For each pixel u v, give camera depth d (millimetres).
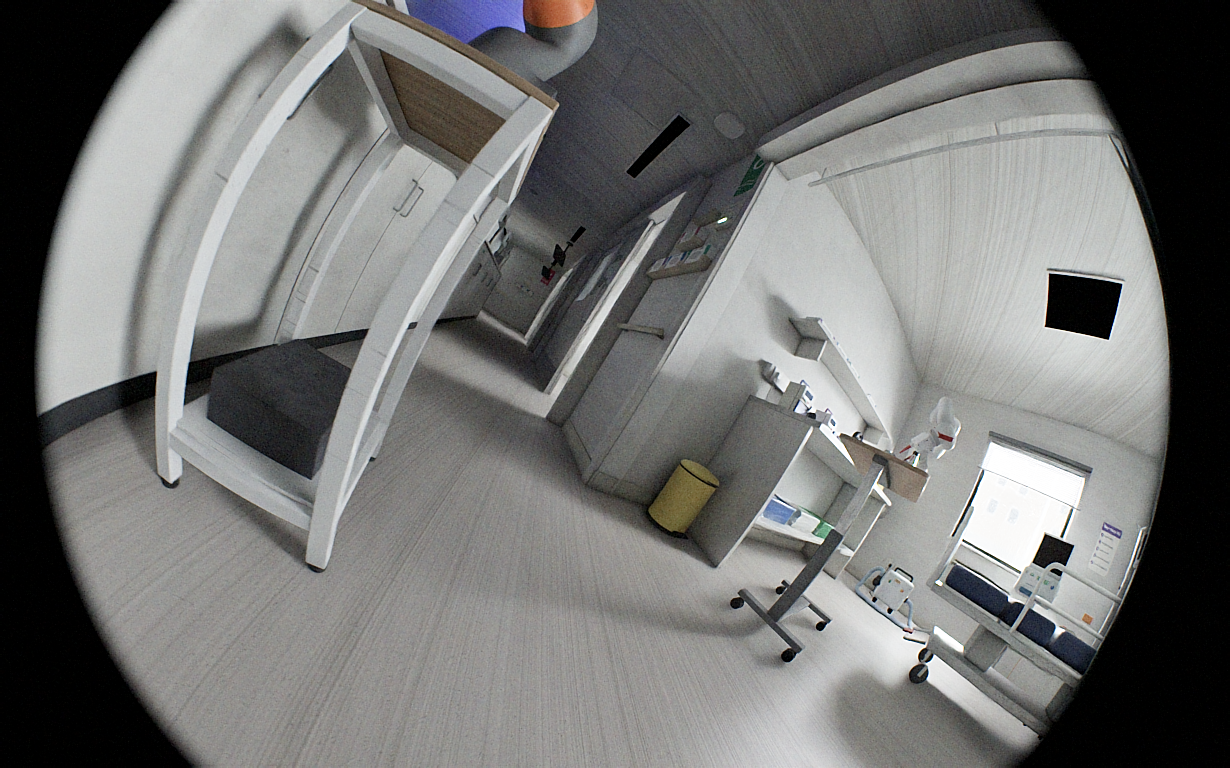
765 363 1731
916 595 1681
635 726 360
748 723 413
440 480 839
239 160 159
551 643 504
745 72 1211
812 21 685
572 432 2031
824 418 1710
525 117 301
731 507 1433
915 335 2212
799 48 872
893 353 2305
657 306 1927
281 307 592
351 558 406
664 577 1006
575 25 389
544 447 1678
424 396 1304
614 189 3514
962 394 2156
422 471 818
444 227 308
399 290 306
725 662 637
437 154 565
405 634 345
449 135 492
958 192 885
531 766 222
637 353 1825
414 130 522
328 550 333
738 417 1727
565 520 1066
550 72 454
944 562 812
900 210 1340
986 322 1326
